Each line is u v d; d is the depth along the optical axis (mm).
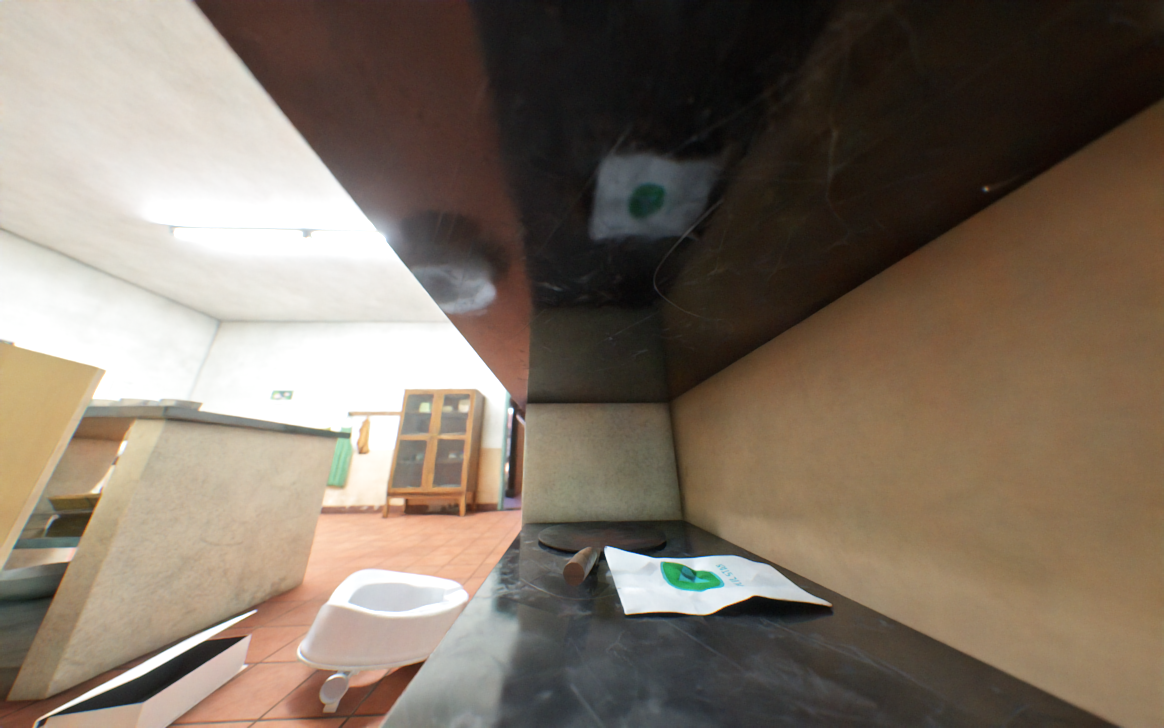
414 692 185
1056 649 177
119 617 799
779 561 409
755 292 303
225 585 1047
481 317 346
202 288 3390
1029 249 187
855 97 141
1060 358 176
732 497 525
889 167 175
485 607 294
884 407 273
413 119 148
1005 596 198
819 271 271
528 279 277
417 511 3457
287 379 3896
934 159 171
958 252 221
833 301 322
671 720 162
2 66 1515
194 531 960
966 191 192
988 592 206
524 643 234
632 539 538
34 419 642
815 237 229
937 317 234
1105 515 161
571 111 146
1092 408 165
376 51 124
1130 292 154
